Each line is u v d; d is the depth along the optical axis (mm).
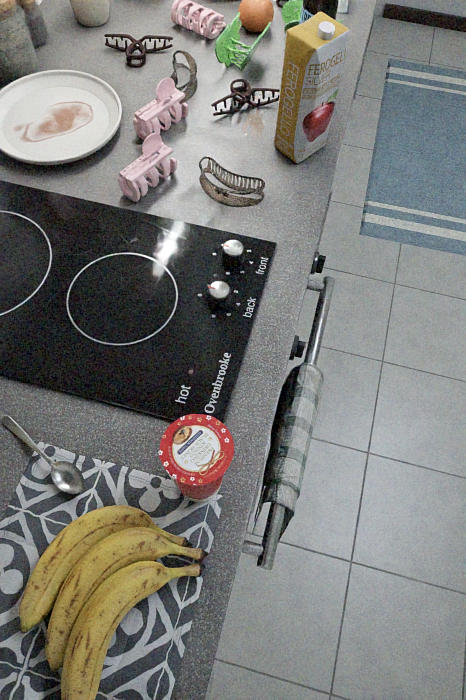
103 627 510
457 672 1346
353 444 1611
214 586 584
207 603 576
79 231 793
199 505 621
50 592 547
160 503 622
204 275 763
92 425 664
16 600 571
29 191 827
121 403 671
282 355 715
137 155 876
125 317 728
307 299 1843
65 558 558
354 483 1557
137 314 731
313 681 1330
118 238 790
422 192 2075
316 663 1348
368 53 2465
